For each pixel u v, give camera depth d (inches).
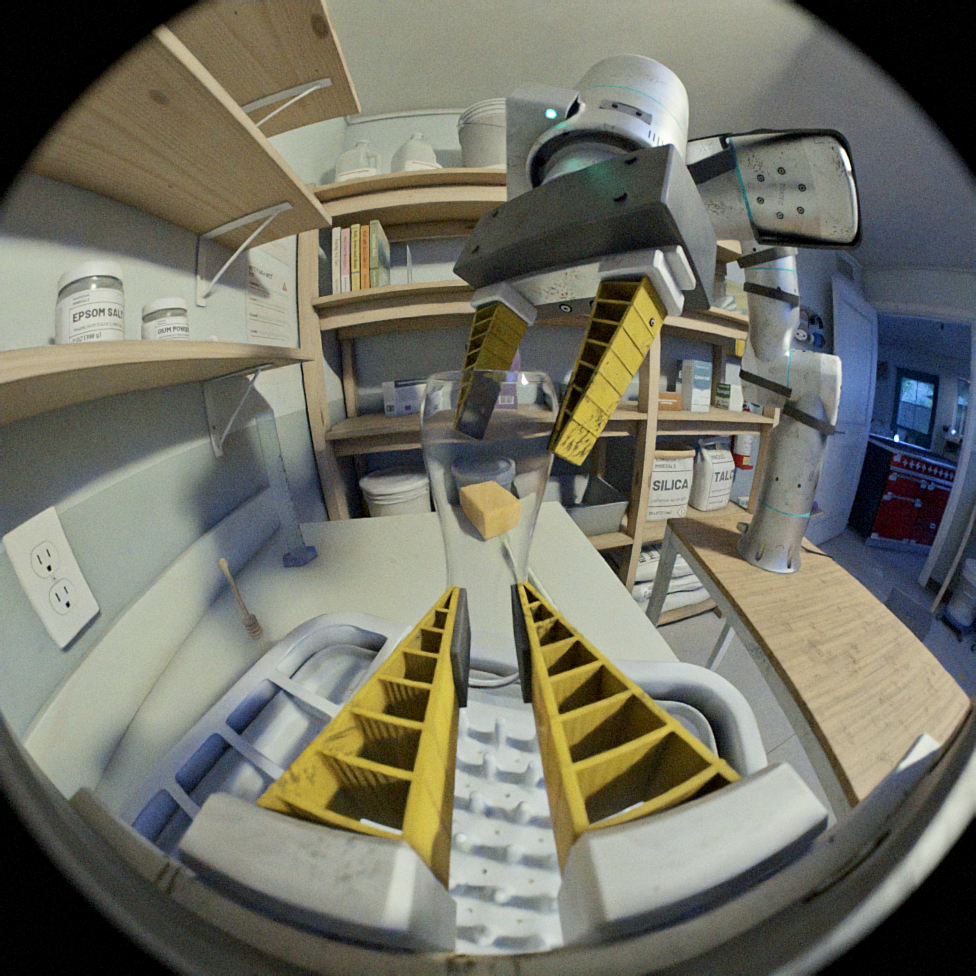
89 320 3.69
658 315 4.23
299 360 17.87
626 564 45.14
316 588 16.20
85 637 5.14
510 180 6.14
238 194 8.88
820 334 48.61
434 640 2.72
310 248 24.50
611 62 3.37
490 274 6.13
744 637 15.59
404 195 25.61
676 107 3.57
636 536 42.48
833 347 52.82
